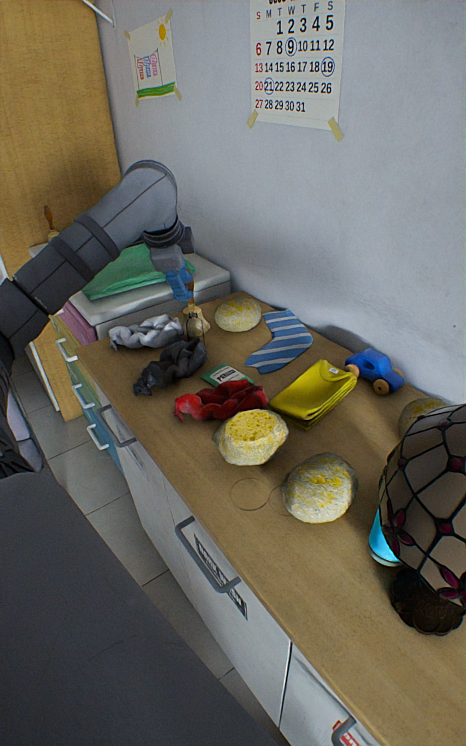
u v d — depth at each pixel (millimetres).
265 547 572
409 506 336
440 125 596
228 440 649
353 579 530
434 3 511
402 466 353
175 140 1228
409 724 392
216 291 1255
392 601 496
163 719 72
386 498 375
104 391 875
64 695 75
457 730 381
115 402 836
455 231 652
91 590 93
